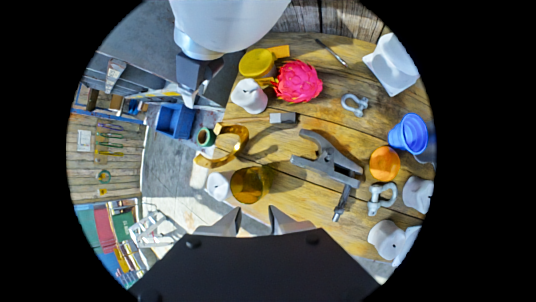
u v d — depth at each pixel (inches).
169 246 84.06
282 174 12.27
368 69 8.39
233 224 3.41
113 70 7.23
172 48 9.85
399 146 6.28
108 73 7.94
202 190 64.40
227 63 17.72
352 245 8.54
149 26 6.48
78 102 36.80
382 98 7.96
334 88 10.22
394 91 7.07
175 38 3.59
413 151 4.77
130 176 93.89
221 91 19.04
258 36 2.60
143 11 5.00
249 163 13.83
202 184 64.47
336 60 9.92
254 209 13.35
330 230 9.81
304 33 11.33
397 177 7.20
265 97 12.58
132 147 91.12
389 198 7.43
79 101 37.34
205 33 2.12
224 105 20.78
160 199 86.45
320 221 10.35
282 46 12.29
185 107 25.89
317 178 10.83
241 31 2.22
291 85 9.03
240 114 14.58
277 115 12.20
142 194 107.36
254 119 13.19
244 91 11.21
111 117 34.29
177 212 75.26
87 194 53.06
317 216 10.53
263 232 49.07
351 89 9.44
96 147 58.77
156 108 40.83
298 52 11.73
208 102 25.31
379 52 5.92
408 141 6.14
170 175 78.84
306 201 11.12
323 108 10.74
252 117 13.30
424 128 4.22
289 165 12.02
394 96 7.25
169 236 82.51
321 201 10.50
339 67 9.85
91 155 55.90
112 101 35.08
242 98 11.33
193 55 4.52
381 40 5.28
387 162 6.16
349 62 9.30
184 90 6.41
